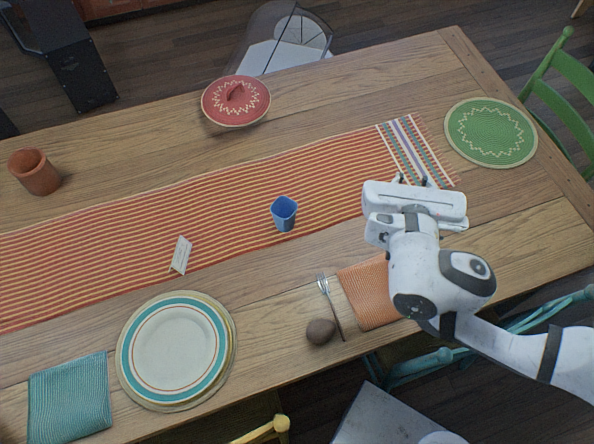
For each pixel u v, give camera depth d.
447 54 1.654
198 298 1.181
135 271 1.222
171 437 1.289
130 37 2.815
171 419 1.042
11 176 1.379
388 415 1.200
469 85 1.576
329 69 1.613
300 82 1.581
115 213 1.312
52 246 1.259
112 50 2.755
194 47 2.771
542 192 1.355
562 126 2.463
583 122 1.523
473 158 1.411
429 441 0.843
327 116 1.503
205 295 1.185
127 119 1.494
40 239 1.269
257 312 1.169
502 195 1.349
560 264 1.238
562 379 0.732
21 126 2.454
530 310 1.267
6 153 1.423
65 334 1.139
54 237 1.273
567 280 2.017
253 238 1.273
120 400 1.062
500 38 2.819
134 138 1.454
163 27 2.863
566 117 1.585
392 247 0.808
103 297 1.185
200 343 1.118
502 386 1.792
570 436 1.704
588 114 2.507
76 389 1.069
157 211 1.316
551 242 1.272
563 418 1.735
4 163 1.403
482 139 1.448
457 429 1.715
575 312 1.944
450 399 1.768
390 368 1.398
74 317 1.161
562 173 1.390
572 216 1.314
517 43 2.796
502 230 1.290
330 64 1.626
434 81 1.585
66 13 2.254
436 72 1.607
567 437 1.702
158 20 2.896
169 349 1.110
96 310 1.170
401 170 1.392
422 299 0.714
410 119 1.494
